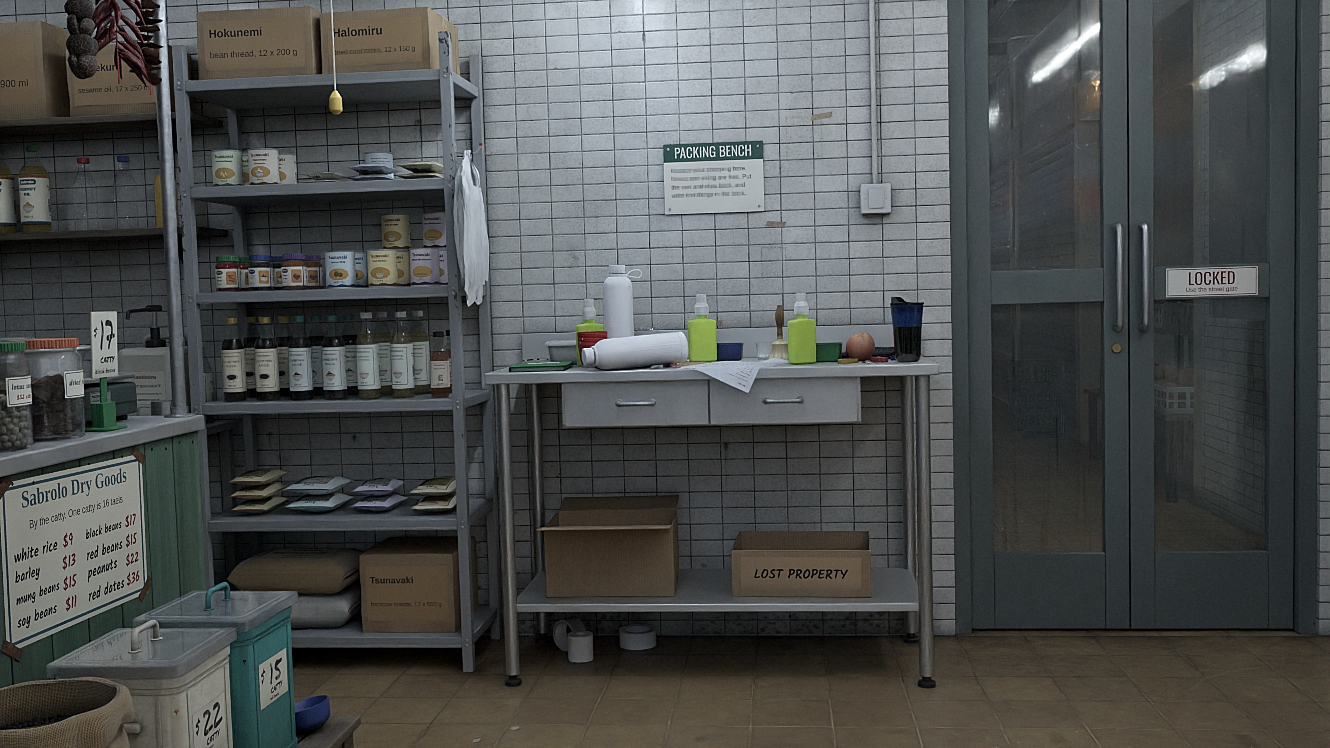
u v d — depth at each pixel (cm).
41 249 397.9
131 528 226.2
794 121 371.3
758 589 340.8
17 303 399.9
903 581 354.2
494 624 386.7
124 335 397.0
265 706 219.6
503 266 383.1
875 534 377.0
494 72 379.5
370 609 360.6
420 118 382.7
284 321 374.9
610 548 344.7
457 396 348.8
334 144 386.0
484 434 383.1
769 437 378.3
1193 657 348.4
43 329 399.6
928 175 368.4
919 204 369.2
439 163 362.1
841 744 289.4
